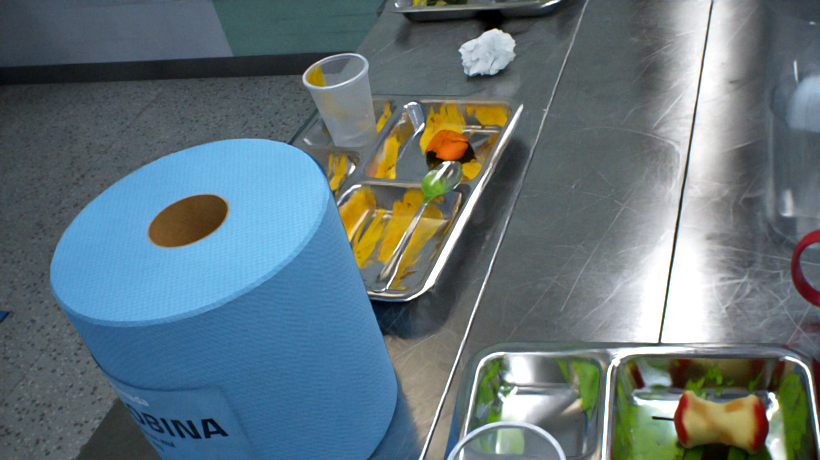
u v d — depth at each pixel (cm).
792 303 71.1
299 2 300.0
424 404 71.7
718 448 62.5
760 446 59.3
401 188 90.7
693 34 106.1
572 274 79.3
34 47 354.1
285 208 60.1
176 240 64.9
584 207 86.1
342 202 91.1
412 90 110.9
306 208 59.5
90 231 63.4
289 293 56.7
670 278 76.3
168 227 64.0
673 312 73.2
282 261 55.7
